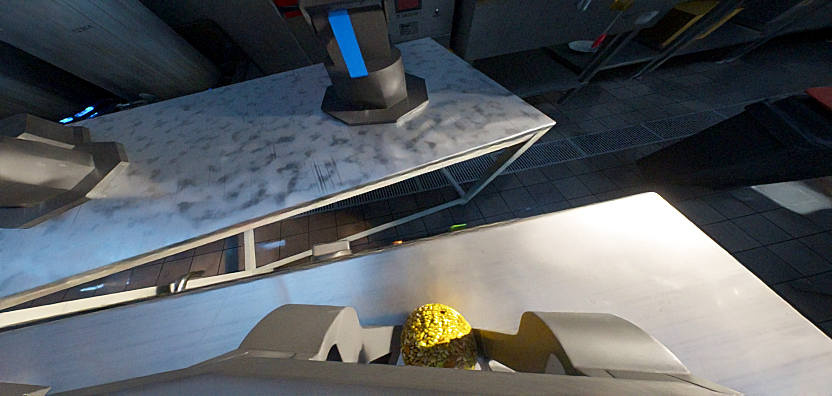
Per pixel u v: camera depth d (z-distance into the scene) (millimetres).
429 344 66
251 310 101
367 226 901
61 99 798
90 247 229
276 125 325
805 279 672
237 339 95
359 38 236
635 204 115
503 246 108
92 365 93
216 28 898
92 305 368
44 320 791
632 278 95
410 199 959
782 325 82
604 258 101
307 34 1030
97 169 288
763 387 74
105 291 834
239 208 242
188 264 870
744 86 1204
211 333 97
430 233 860
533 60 1237
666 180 835
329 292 102
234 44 1005
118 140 336
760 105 588
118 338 99
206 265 861
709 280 93
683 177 781
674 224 107
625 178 930
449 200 940
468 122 293
